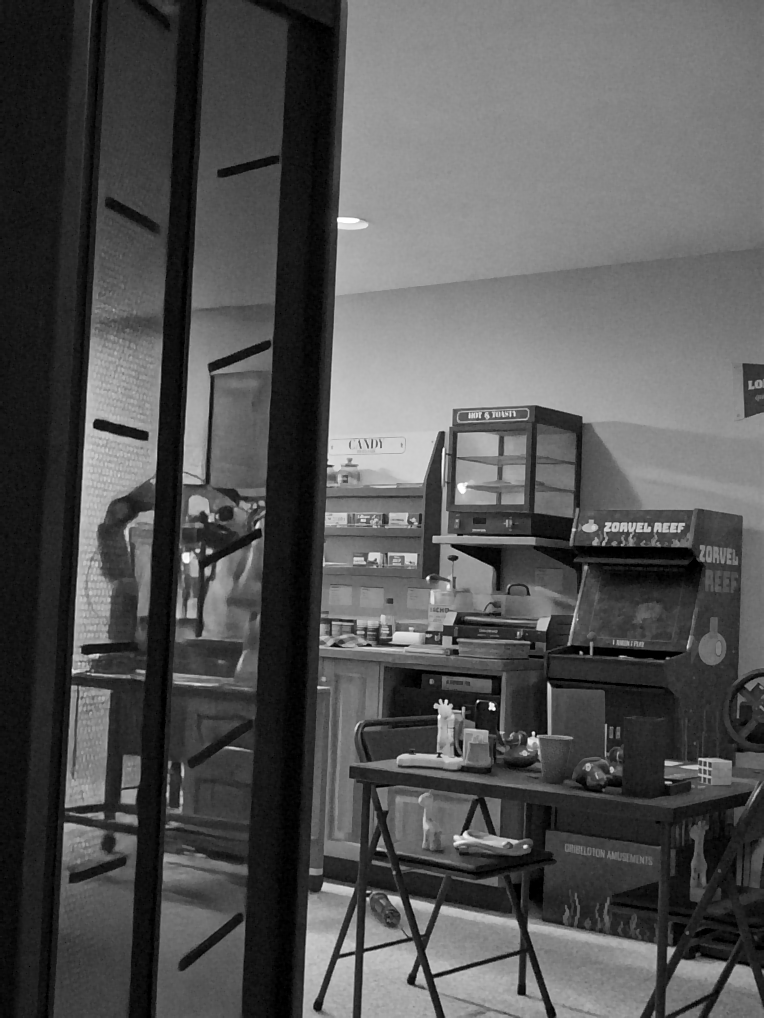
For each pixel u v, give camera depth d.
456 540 5.650
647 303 5.706
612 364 5.779
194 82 0.807
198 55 0.807
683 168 4.487
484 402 6.131
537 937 4.955
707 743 5.138
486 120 4.113
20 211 0.584
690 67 3.640
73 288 0.590
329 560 6.559
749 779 3.629
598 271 5.847
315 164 0.885
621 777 3.385
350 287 6.467
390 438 6.400
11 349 0.581
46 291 0.578
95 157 0.698
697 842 3.585
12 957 0.563
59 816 0.681
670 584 5.182
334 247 0.889
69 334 0.588
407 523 6.205
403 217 5.218
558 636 5.577
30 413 0.576
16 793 0.567
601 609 5.300
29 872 0.569
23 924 0.566
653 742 3.225
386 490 6.247
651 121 4.061
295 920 0.858
